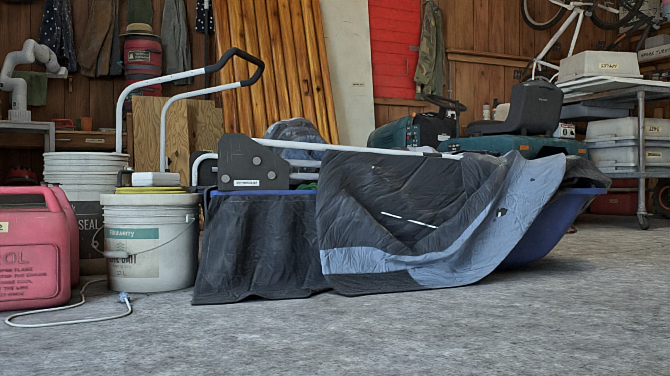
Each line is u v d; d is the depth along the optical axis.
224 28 4.693
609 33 6.882
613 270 2.208
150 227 1.792
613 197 6.318
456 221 1.949
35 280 1.543
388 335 1.260
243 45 4.724
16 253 1.526
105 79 4.551
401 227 1.964
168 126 4.352
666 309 1.509
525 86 3.955
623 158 4.340
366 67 5.433
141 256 1.790
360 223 1.854
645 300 1.629
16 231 1.540
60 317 1.454
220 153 1.784
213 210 1.777
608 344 1.180
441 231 1.949
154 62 4.404
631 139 4.288
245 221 1.785
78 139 4.137
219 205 1.783
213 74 4.937
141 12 4.608
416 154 1.995
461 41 5.998
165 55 4.656
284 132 2.336
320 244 1.838
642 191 4.219
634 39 6.956
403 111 5.710
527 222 1.989
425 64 5.660
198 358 1.098
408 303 1.605
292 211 1.834
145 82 2.680
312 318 1.428
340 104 5.280
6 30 4.302
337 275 1.822
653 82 4.189
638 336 1.241
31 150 4.385
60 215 1.617
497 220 2.002
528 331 1.289
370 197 1.925
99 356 1.114
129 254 1.764
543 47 6.458
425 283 1.873
